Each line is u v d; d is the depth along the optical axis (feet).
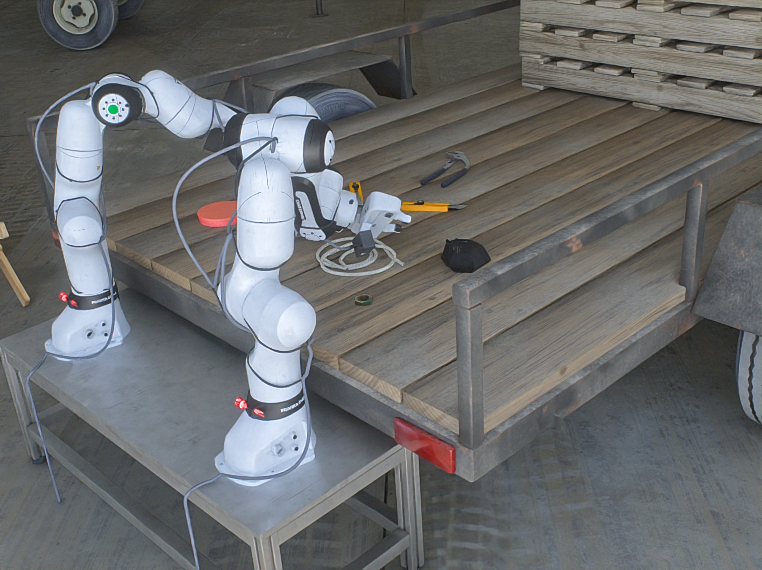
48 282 12.355
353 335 6.818
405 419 6.091
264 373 6.072
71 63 24.860
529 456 8.340
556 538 7.374
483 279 5.294
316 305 7.301
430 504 7.838
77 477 7.921
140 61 24.526
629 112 11.403
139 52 25.597
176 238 8.715
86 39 26.136
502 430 5.870
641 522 7.477
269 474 6.182
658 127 10.807
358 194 9.332
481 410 5.630
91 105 7.155
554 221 8.490
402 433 6.086
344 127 11.590
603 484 7.929
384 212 7.358
